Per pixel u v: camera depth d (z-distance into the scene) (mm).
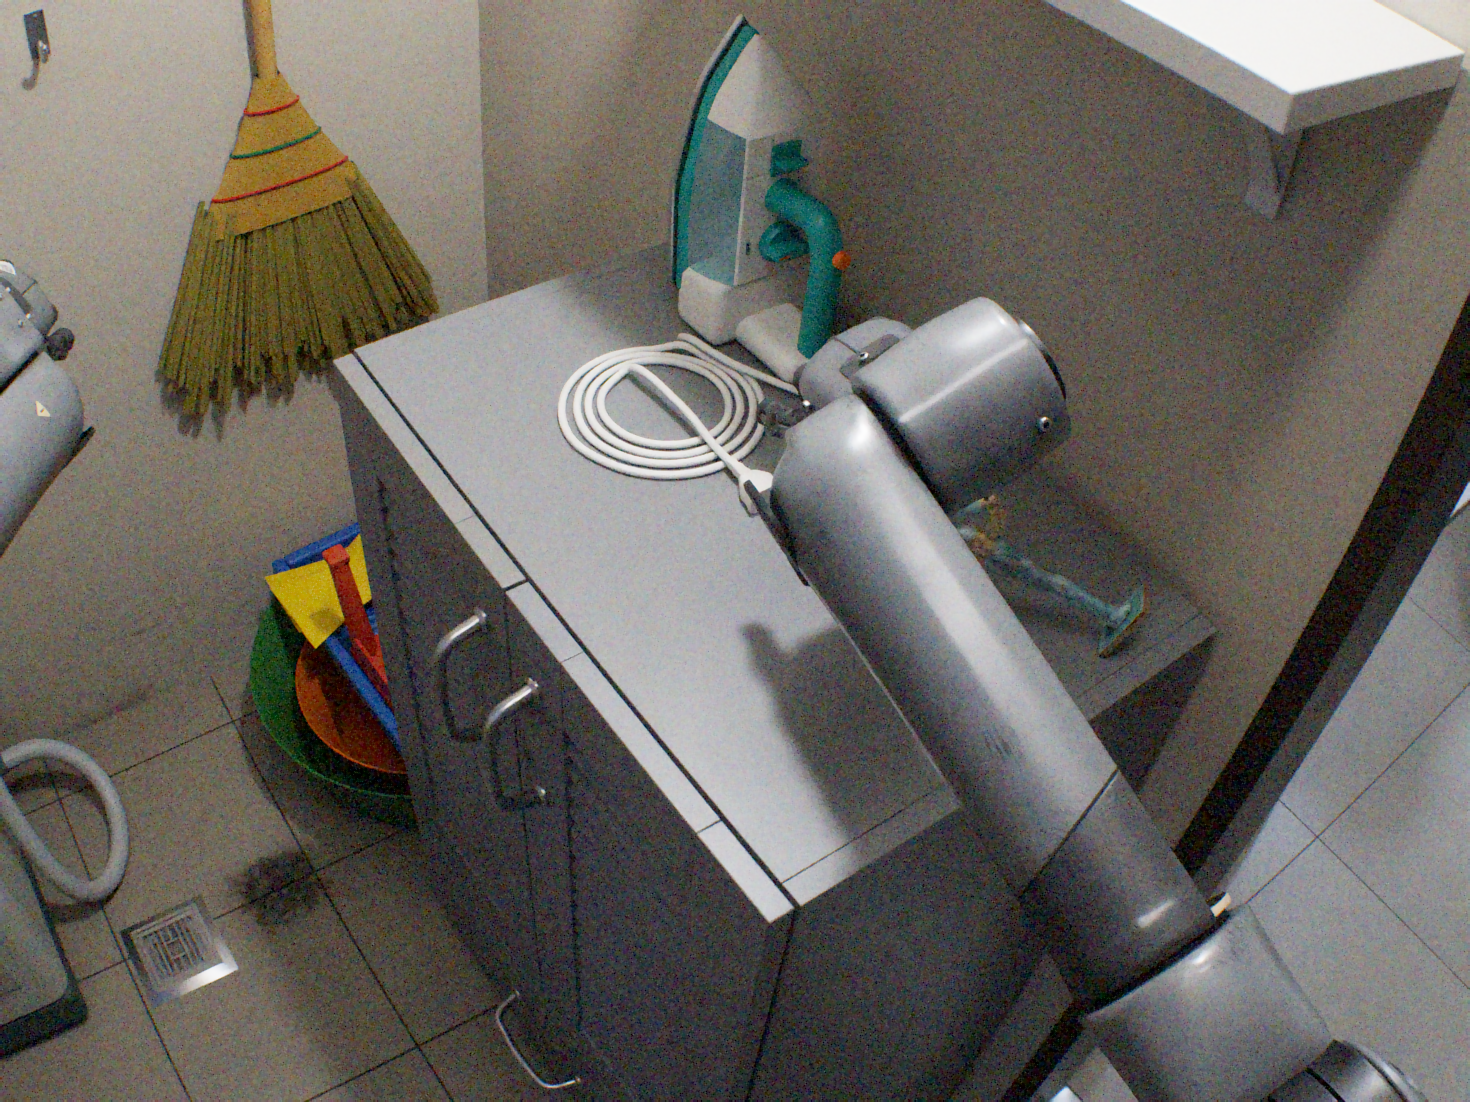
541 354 1024
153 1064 1461
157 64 1277
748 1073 873
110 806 1684
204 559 1768
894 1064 1140
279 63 1371
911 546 492
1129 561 902
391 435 950
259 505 1772
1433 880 1755
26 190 1268
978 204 933
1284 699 849
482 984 1598
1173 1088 409
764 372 1024
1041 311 923
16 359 646
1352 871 1769
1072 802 452
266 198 1438
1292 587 814
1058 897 450
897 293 1055
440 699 936
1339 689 891
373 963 1605
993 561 814
